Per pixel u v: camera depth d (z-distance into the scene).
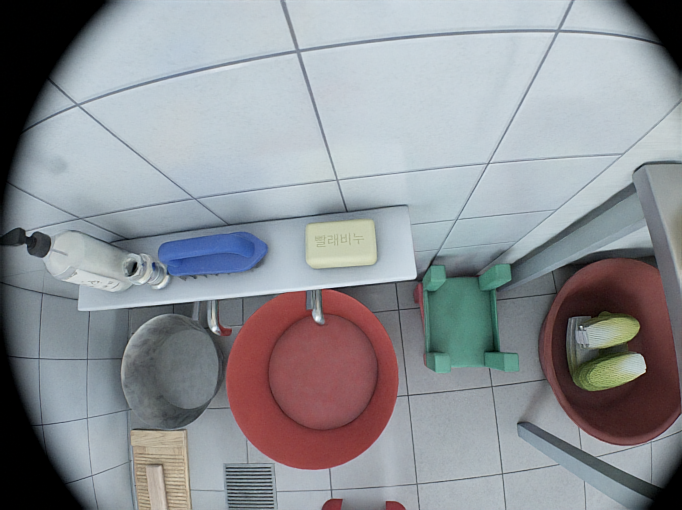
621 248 0.985
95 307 0.511
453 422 1.092
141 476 1.089
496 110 0.310
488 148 0.378
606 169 0.445
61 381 0.878
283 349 1.182
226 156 0.345
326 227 0.469
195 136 0.306
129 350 1.101
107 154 0.309
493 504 1.019
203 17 0.188
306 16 0.200
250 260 0.472
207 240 0.432
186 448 1.114
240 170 0.376
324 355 1.168
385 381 1.042
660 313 1.008
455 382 1.121
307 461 0.932
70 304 0.959
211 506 1.072
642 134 0.356
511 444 1.061
